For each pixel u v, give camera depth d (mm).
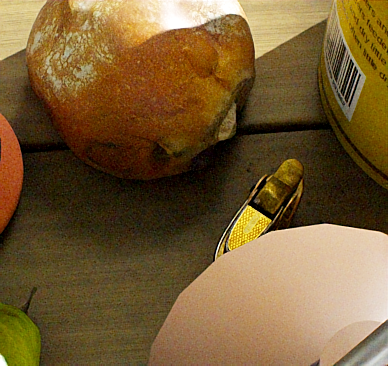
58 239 362
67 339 343
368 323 137
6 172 350
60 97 347
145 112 337
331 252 165
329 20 362
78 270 356
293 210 342
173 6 342
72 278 354
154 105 336
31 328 317
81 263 357
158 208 368
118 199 370
